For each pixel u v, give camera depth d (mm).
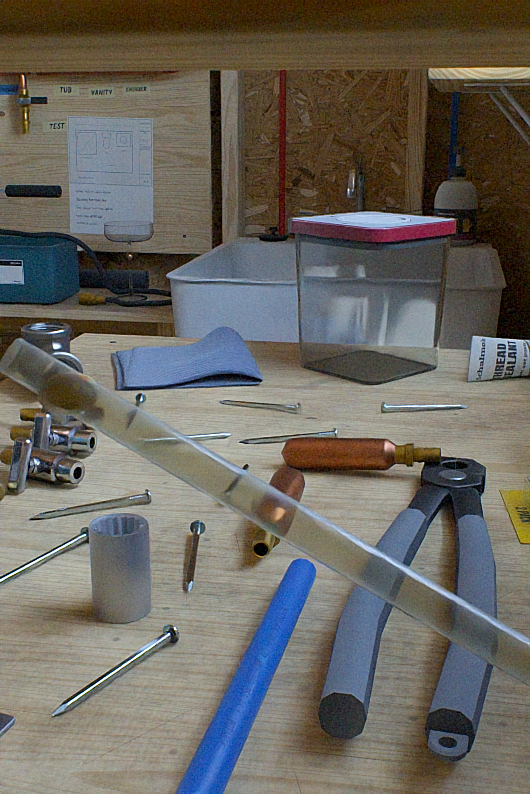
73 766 377
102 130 2167
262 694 408
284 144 2156
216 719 382
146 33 110
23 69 188
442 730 371
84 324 2281
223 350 941
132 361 971
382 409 822
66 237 2074
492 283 1658
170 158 2155
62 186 2221
